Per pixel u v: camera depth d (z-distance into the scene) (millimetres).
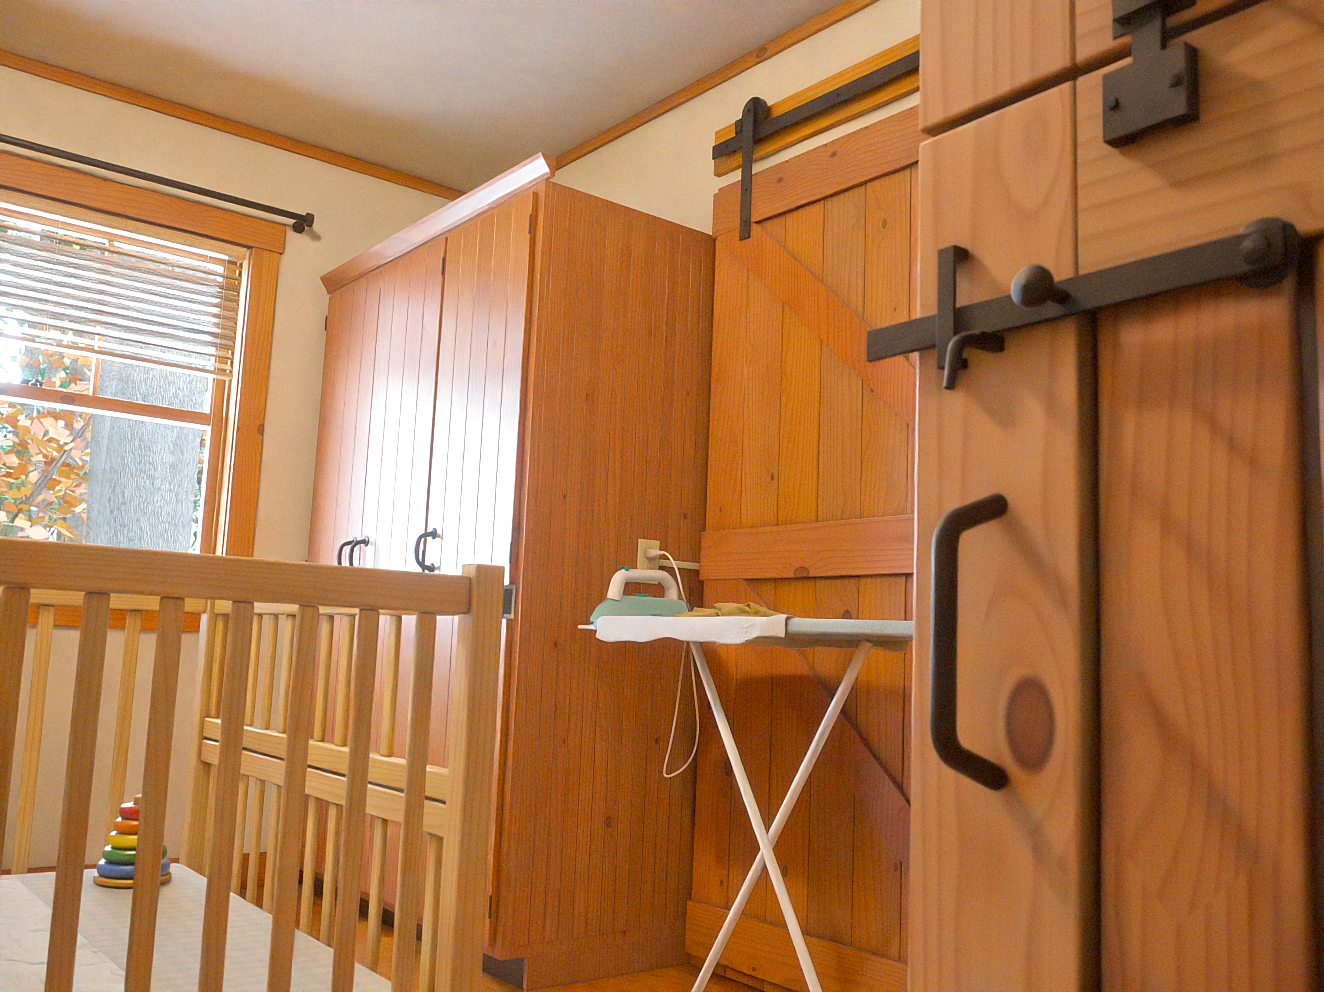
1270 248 496
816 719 2717
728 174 3319
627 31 3207
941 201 661
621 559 2996
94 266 3557
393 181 4215
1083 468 574
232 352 3871
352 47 3353
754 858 2843
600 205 3047
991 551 606
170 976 1334
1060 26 608
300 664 1223
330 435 3794
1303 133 499
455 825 1318
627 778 2954
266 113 3801
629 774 2958
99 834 3451
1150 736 533
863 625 2093
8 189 3430
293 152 3992
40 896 1696
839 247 2858
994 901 580
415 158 4112
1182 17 552
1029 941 562
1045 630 575
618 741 2945
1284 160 504
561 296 2942
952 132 661
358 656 1265
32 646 3379
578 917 2829
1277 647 491
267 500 3850
